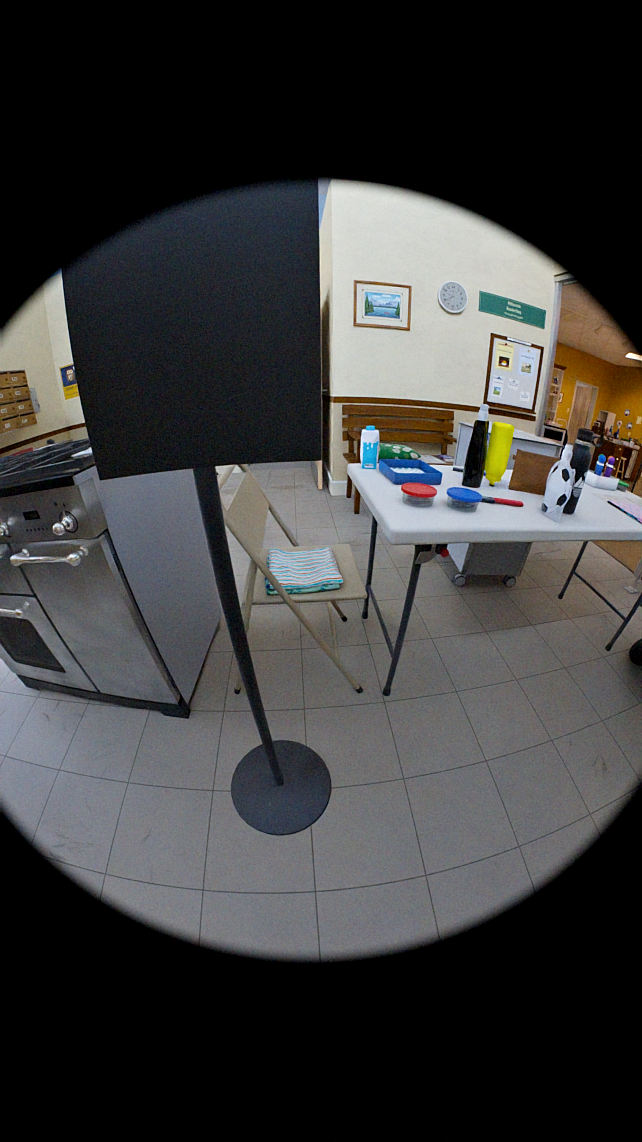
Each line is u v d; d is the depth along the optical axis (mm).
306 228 175
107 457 277
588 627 1320
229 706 1074
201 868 599
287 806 755
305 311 220
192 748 921
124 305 197
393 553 2005
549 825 617
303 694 1124
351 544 2114
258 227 172
